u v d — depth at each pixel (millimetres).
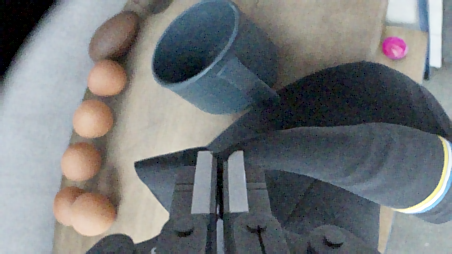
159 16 297
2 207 258
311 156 133
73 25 263
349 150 144
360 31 241
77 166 267
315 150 133
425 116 265
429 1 626
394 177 171
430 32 772
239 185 96
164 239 74
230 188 95
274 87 261
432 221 257
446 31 719
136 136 301
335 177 150
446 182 215
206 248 77
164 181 118
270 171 155
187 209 91
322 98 246
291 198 173
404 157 172
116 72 268
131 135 303
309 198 190
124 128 306
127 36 279
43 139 300
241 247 78
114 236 71
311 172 142
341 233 86
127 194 304
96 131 278
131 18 269
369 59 241
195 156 112
